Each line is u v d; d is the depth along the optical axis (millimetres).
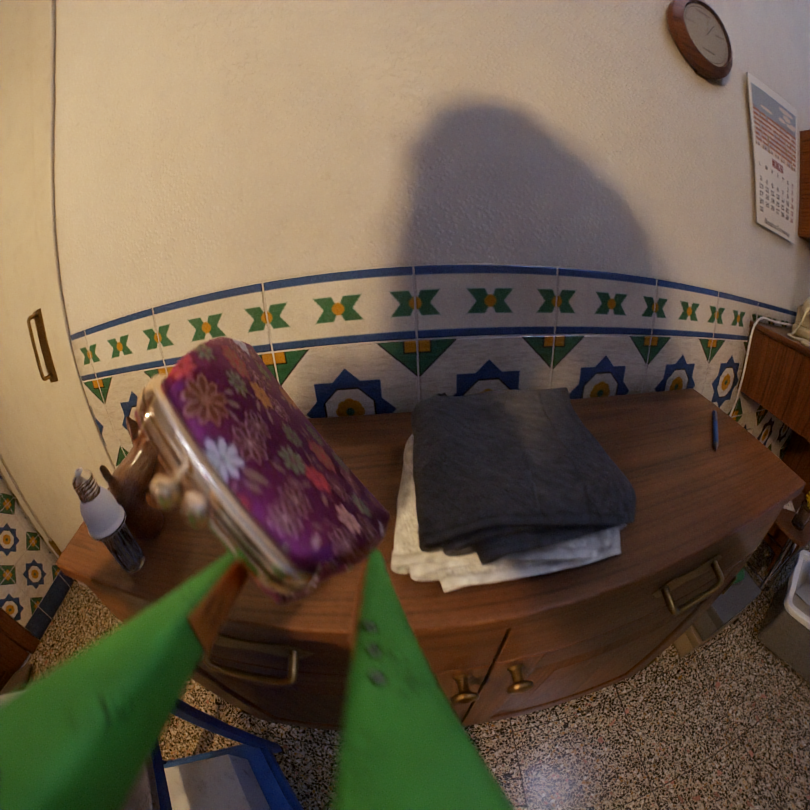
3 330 376
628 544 248
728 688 398
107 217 341
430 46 281
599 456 274
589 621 261
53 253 331
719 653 517
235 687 351
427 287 440
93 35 159
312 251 414
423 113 336
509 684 341
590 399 503
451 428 318
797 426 344
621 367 502
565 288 444
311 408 506
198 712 309
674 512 266
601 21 227
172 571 238
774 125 242
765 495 237
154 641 50
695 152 326
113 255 372
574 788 337
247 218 385
